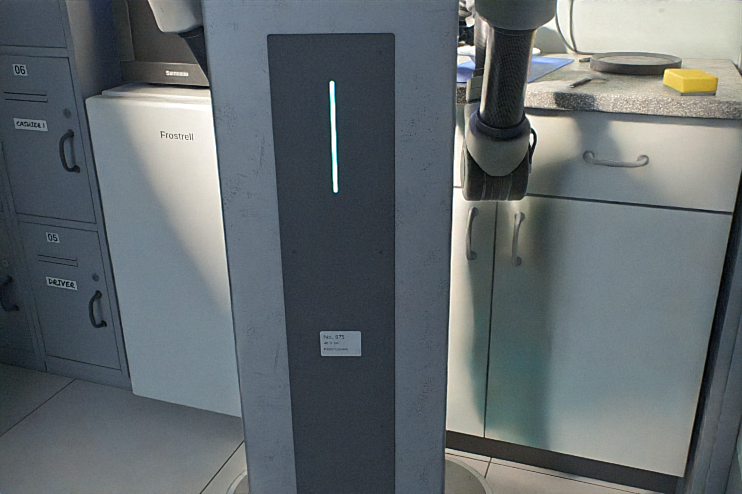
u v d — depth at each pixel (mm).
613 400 1543
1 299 2026
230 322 1764
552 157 1397
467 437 1784
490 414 1659
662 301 1429
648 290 1430
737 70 1522
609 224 1408
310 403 871
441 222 781
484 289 1549
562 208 1427
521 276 1509
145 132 1642
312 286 811
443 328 830
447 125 740
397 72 721
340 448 895
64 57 1718
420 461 903
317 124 741
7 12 1717
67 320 2033
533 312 1530
